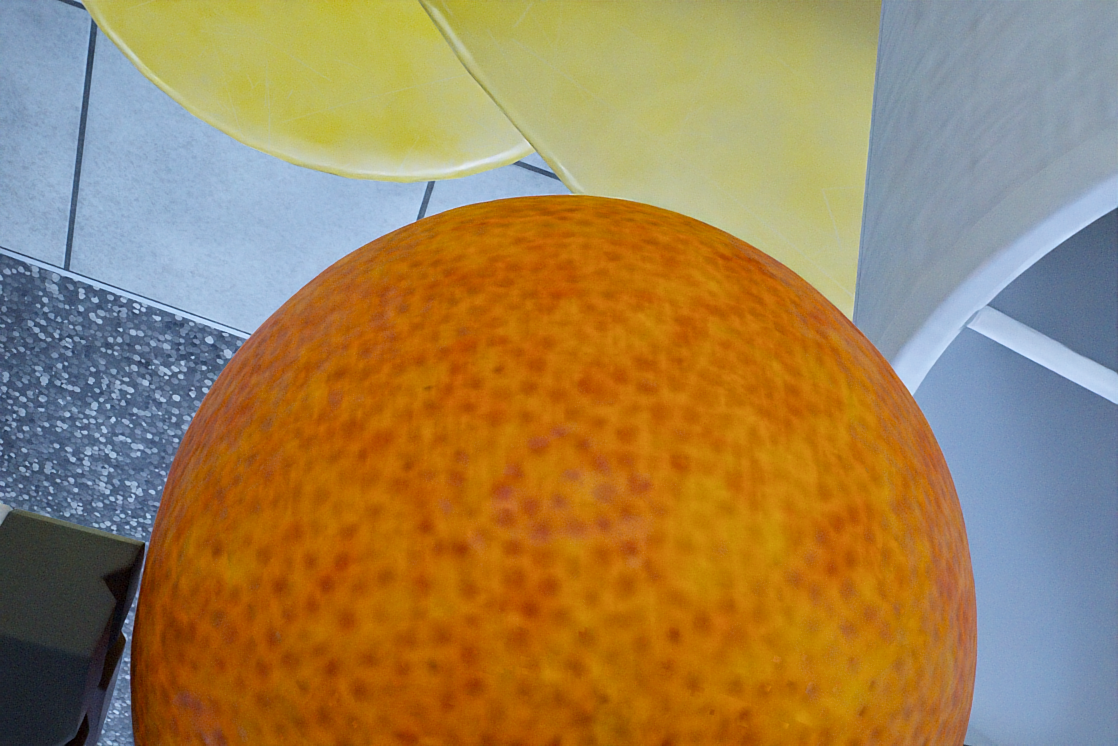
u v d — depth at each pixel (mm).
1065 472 294
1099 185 164
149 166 1457
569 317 103
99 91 1411
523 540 94
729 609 95
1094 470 298
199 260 1521
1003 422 293
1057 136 175
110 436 1712
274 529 100
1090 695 260
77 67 1398
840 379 108
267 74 811
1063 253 340
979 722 243
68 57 1393
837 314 117
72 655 105
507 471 96
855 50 397
